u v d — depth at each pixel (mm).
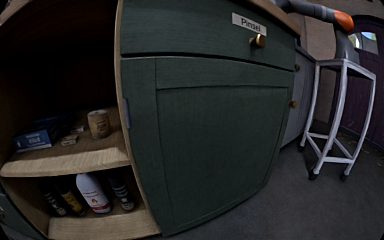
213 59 248
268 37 302
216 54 251
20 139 177
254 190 557
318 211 434
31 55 225
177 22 196
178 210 354
